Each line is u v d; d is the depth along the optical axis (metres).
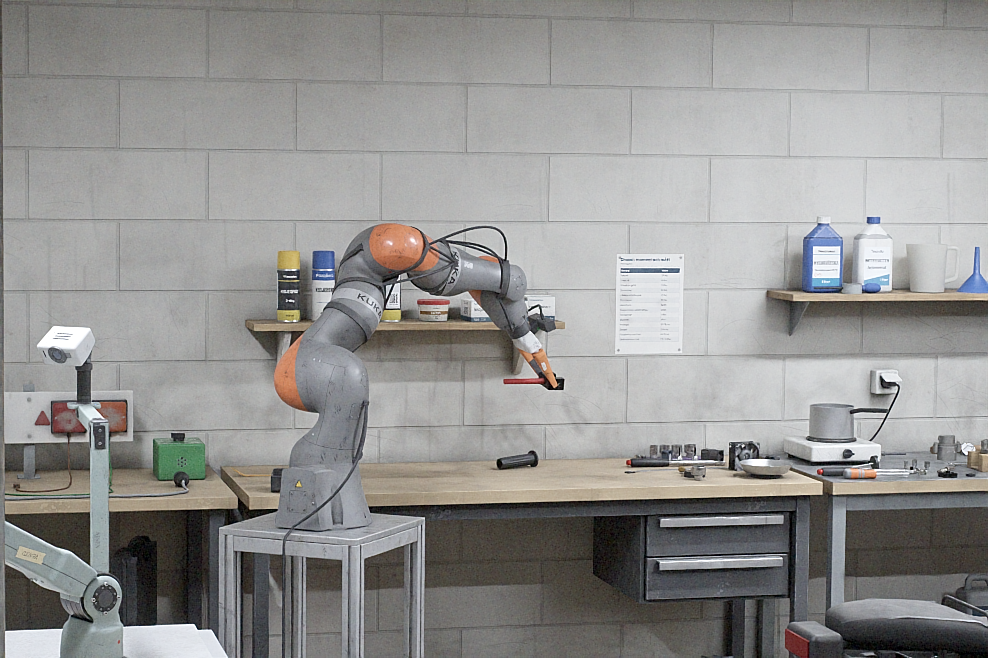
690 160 6.837
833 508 6.408
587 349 6.804
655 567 6.338
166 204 6.472
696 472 6.369
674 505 6.319
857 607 4.545
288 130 6.540
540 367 6.222
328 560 6.663
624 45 6.761
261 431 6.587
